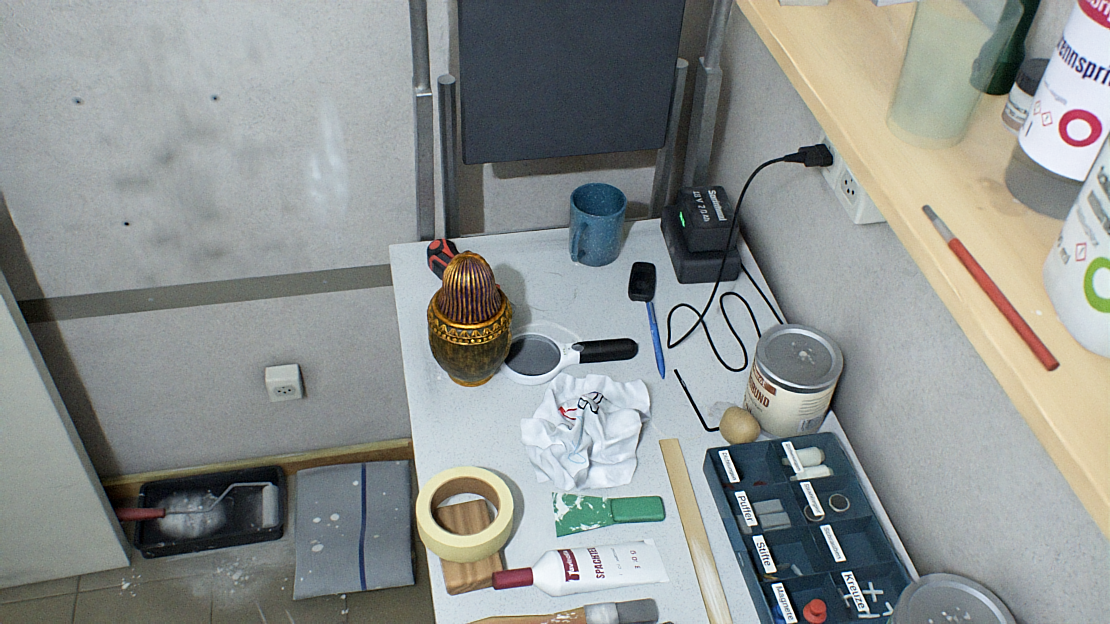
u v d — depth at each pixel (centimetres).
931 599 93.3
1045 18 81.8
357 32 146.8
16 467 168.8
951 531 104.5
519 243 146.8
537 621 102.1
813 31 87.1
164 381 187.7
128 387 186.9
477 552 104.3
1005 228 68.2
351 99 154.3
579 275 142.3
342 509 203.7
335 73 150.7
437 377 127.1
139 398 189.5
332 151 160.0
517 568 104.0
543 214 178.0
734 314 137.8
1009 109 76.1
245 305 178.8
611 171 174.3
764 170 142.8
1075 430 55.4
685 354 131.9
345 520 201.6
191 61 144.8
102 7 136.9
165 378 187.2
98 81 144.1
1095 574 83.3
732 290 141.3
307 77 150.2
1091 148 64.4
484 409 123.7
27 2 134.4
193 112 150.5
